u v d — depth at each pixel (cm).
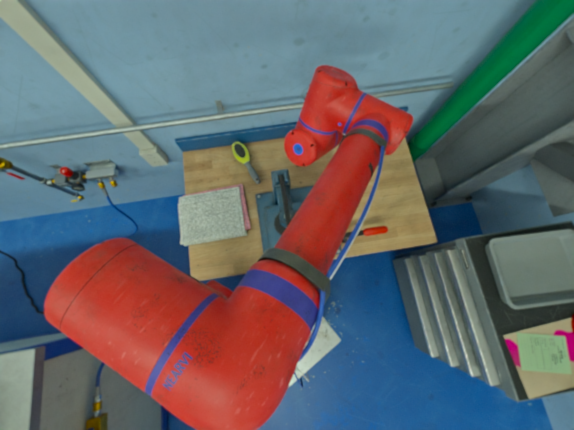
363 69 90.8
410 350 148.5
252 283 32.4
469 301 92.1
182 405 25.4
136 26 65.0
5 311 154.0
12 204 147.5
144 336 26.2
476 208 167.6
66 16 60.4
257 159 118.5
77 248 163.3
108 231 166.1
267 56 79.5
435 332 119.1
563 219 118.4
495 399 142.3
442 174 171.3
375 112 57.9
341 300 155.4
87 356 90.9
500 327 84.7
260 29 70.8
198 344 26.3
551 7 63.7
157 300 27.9
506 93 116.5
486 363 87.2
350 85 58.0
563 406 131.3
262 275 32.8
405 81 100.2
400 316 153.1
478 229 166.2
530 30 69.3
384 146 52.2
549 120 103.6
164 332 26.4
